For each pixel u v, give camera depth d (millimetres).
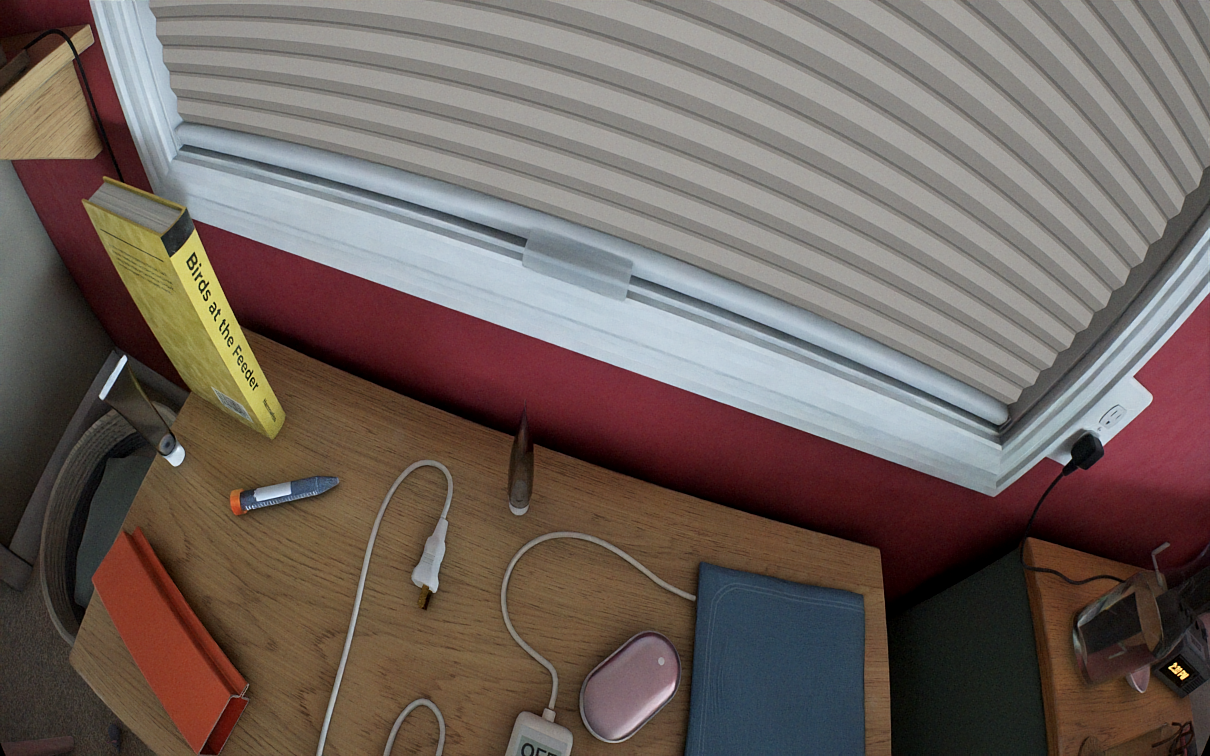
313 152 320
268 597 338
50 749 326
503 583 398
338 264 365
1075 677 309
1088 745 260
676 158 279
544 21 237
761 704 376
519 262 334
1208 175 138
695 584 438
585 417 467
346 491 410
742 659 394
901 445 374
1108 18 132
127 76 252
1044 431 313
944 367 333
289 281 423
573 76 257
